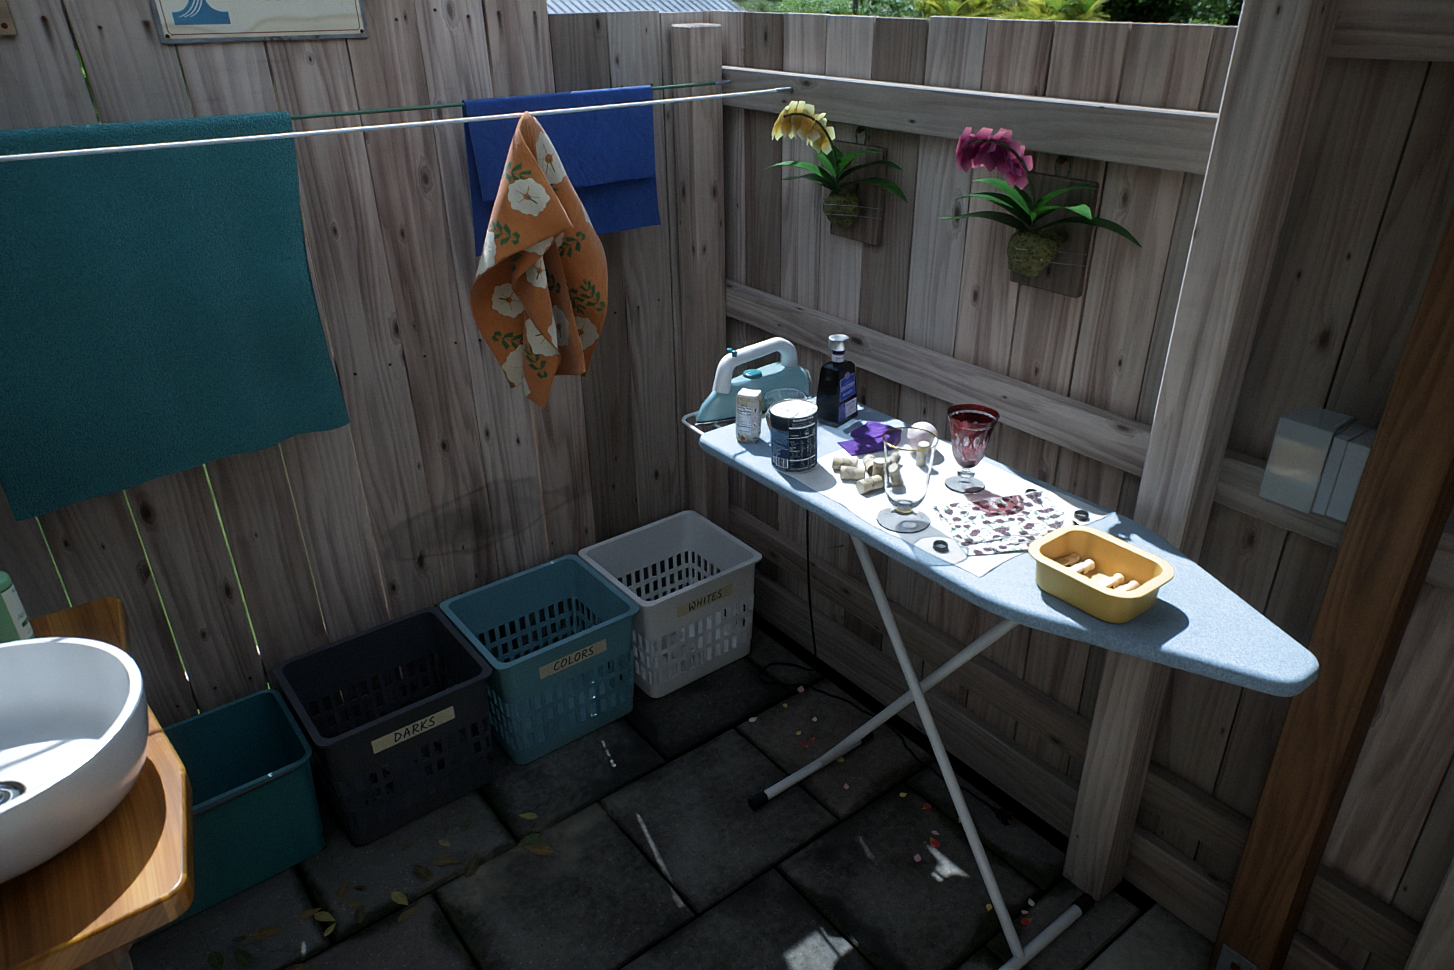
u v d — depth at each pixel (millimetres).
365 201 2018
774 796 2275
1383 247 1385
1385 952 1658
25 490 1720
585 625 2668
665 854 2144
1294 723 1561
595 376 2521
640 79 2298
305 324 1882
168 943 1971
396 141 2012
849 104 2036
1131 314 1713
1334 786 1557
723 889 2061
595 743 2452
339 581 2287
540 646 2663
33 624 1555
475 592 2480
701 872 2100
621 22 2220
